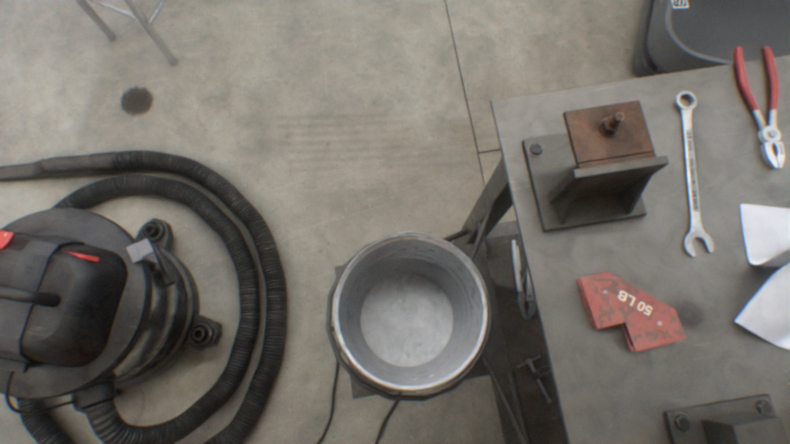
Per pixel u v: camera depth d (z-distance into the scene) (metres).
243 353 1.473
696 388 0.701
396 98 1.727
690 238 0.743
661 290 0.731
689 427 0.678
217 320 1.547
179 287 1.381
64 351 1.015
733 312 0.725
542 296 0.727
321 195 1.644
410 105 1.722
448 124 1.708
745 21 1.517
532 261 0.738
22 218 1.171
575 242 0.746
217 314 1.551
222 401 1.432
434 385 0.852
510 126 0.787
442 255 0.941
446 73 1.752
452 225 1.627
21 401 1.431
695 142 0.785
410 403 1.499
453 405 1.499
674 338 0.699
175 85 1.726
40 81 1.722
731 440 0.624
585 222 0.741
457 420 1.490
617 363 0.707
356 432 1.478
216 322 1.508
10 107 1.698
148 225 1.460
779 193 0.768
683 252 0.745
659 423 0.689
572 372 0.703
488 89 1.740
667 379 0.703
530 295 1.355
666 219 0.756
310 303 1.562
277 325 1.492
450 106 1.723
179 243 1.600
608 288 0.714
